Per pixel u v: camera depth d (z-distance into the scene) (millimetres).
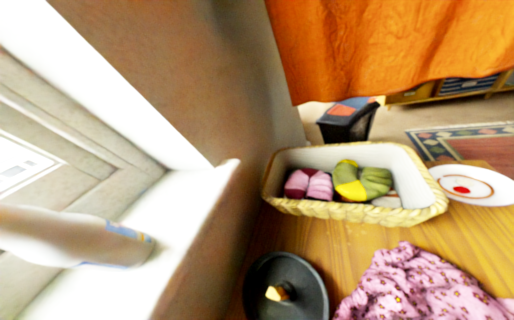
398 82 351
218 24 351
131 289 165
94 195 246
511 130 1102
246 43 473
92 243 146
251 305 248
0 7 144
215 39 336
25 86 198
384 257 236
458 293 184
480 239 239
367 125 1299
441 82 1388
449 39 292
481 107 1370
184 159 298
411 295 199
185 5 269
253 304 250
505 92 1432
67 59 174
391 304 195
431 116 1464
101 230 154
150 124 234
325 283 250
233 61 396
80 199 235
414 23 272
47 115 211
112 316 150
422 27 275
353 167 351
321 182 347
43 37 159
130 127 254
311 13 277
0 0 139
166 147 278
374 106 1162
